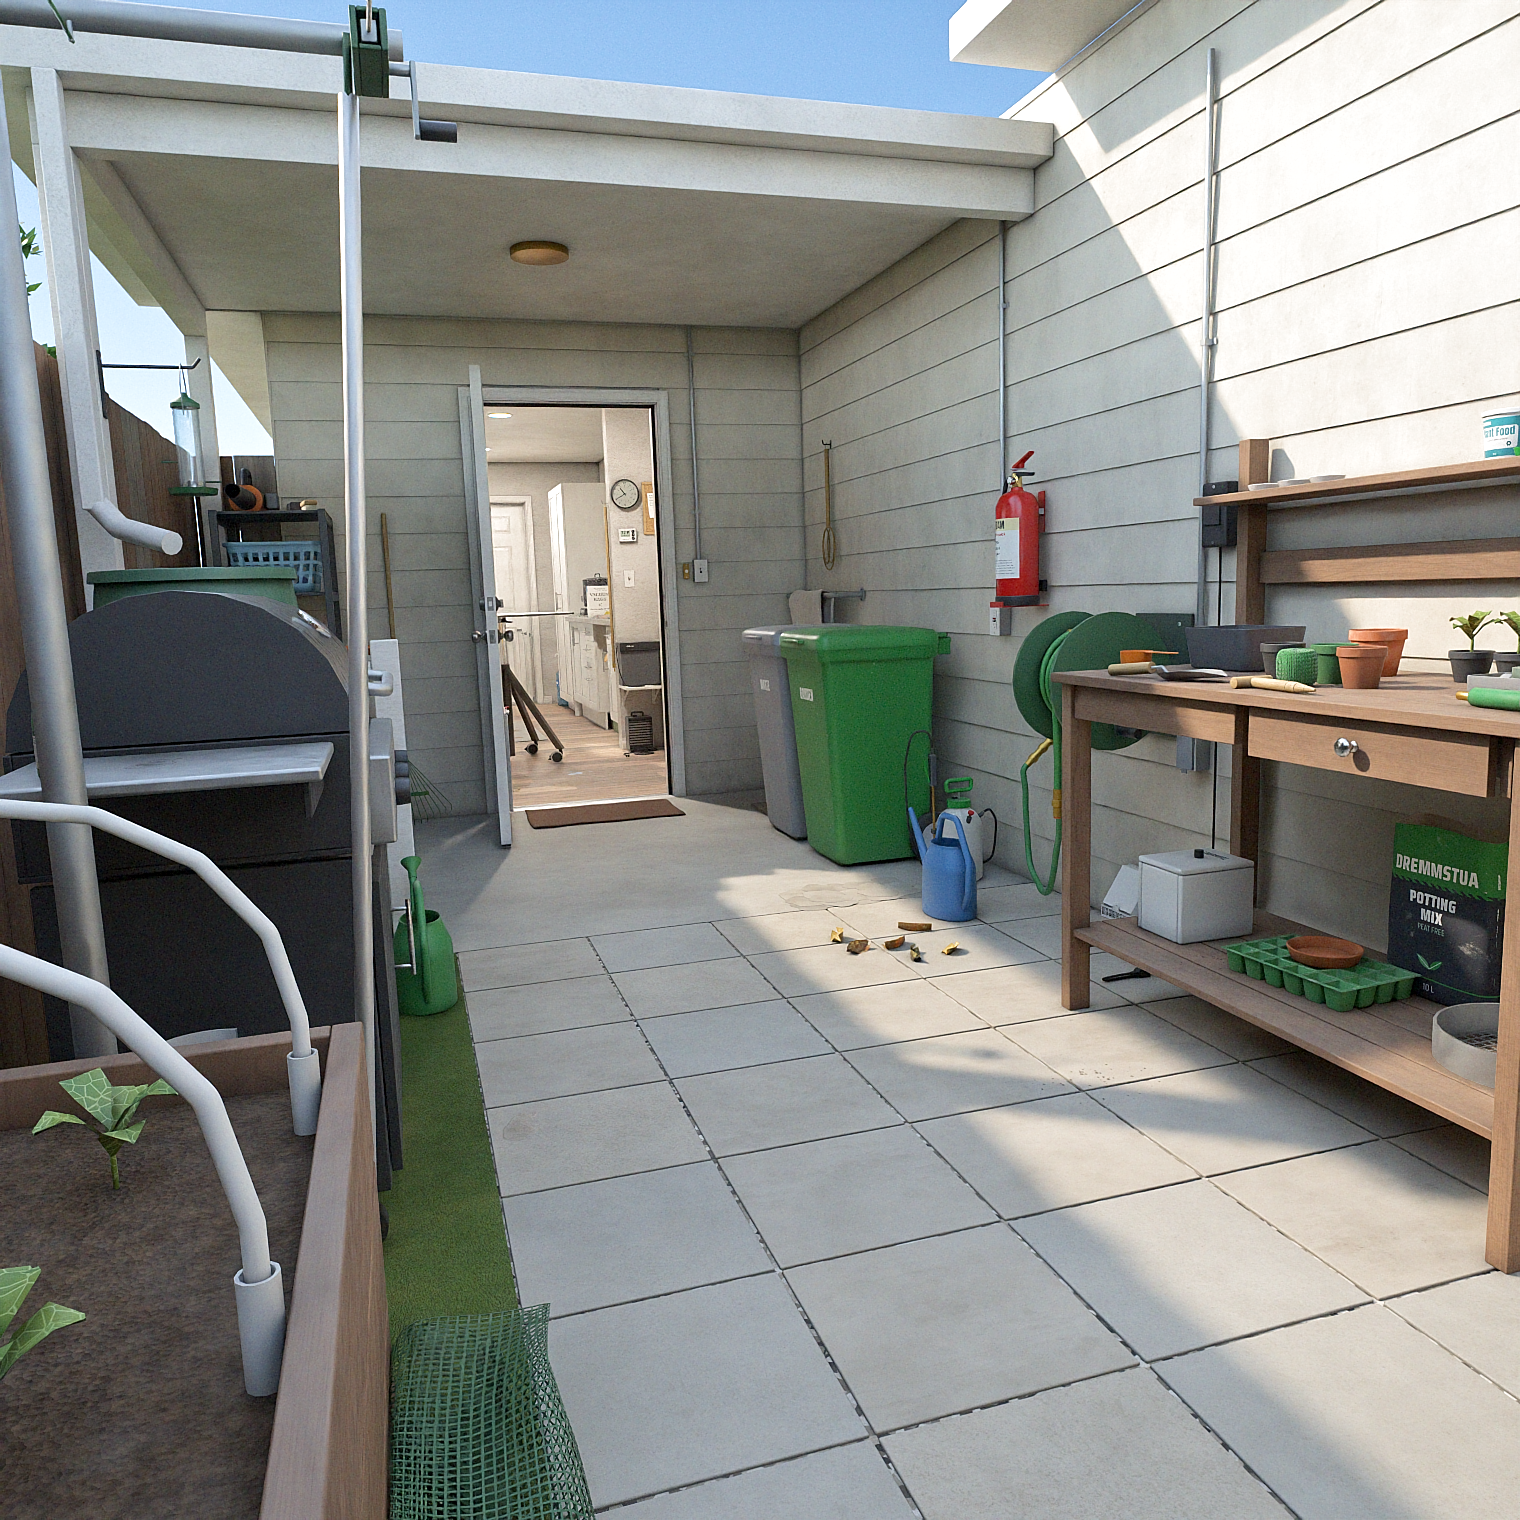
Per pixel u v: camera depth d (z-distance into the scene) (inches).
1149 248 130.87
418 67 124.26
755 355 238.76
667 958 136.75
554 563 440.27
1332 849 111.55
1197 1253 73.55
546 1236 78.16
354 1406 36.40
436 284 197.12
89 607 125.51
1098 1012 114.94
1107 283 138.70
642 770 283.28
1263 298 114.94
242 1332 34.06
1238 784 118.81
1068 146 144.47
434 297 205.50
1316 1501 53.63
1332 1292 69.09
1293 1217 77.26
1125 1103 94.86
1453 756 71.33
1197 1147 87.16
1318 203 107.41
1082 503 147.31
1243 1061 102.51
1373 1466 55.60
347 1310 36.61
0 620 102.23
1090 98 139.22
